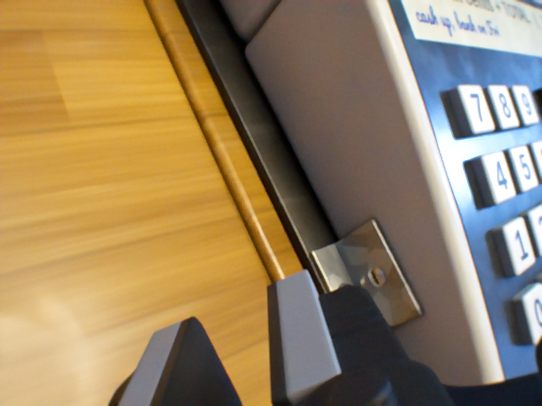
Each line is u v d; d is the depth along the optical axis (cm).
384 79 17.6
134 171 17.7
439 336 17.7
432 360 18.1
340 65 19.0
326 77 19.6
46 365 13.0
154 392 5.6
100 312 14.6
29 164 15.5
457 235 17.0
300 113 20.9
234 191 20.1
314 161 20.8
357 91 18.6
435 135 17.5
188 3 23.0
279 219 20.4
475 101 19.0
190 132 20.0
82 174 16.4
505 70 23.5
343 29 18.5
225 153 20.5
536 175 22.1
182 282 16.7
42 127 16.4
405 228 18.1
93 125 17.6
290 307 6.5
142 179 17.7
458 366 17.3
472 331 16.7
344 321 6.4
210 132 20.7
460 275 16.8
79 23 19.4
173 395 5.7
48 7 18.9
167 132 19.3
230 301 17.4
